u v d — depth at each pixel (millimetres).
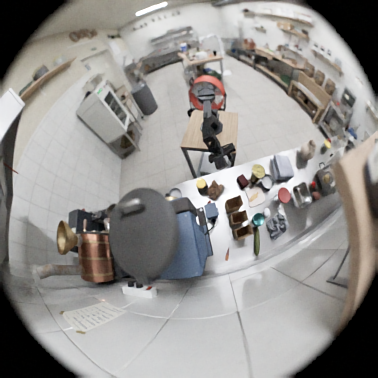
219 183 819
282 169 654
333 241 180
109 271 500
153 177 1983
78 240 438
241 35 2337
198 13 2094
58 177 886
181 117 2366
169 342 121
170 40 3447
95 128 1518
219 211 753
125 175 2196
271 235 586
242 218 677
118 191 2065
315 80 873
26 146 407
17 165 303
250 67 2777
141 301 339
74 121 1162
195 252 330
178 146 2079
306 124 1518
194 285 481
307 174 629
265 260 488
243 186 718
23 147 366
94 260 453
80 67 1037
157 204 233
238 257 616
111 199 1823
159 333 153
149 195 246
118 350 67
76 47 699
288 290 168
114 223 245
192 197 836
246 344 75
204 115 529
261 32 1436
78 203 1141
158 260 193
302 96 1528
